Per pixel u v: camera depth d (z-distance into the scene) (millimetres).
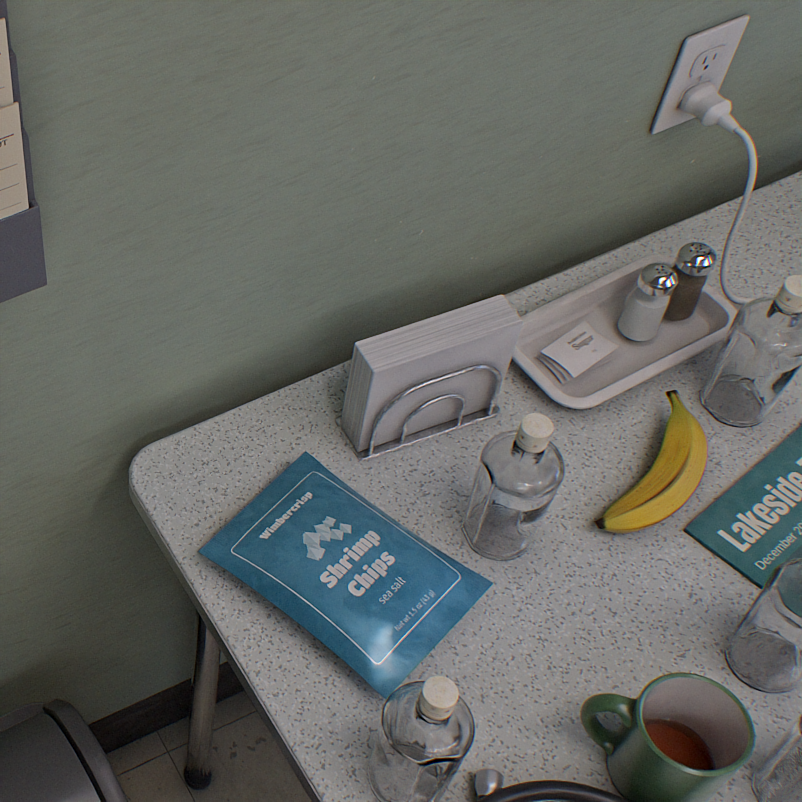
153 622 1667
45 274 1022
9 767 1392
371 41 1052
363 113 1113
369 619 1131
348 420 1269
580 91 1215
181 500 1264
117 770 1880
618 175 1346
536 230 1359
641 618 1152
